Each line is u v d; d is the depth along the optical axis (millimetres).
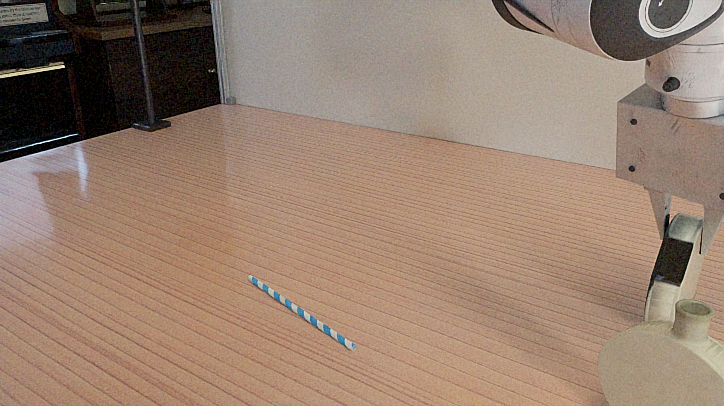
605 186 1055
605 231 894
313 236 895
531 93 1172
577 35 476
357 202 1009
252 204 1009
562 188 1050
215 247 868
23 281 789
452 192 1042
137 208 1002
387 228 916
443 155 1222
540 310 707
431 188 1060
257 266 815
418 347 647
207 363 628
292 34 1461
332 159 1211
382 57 1338
